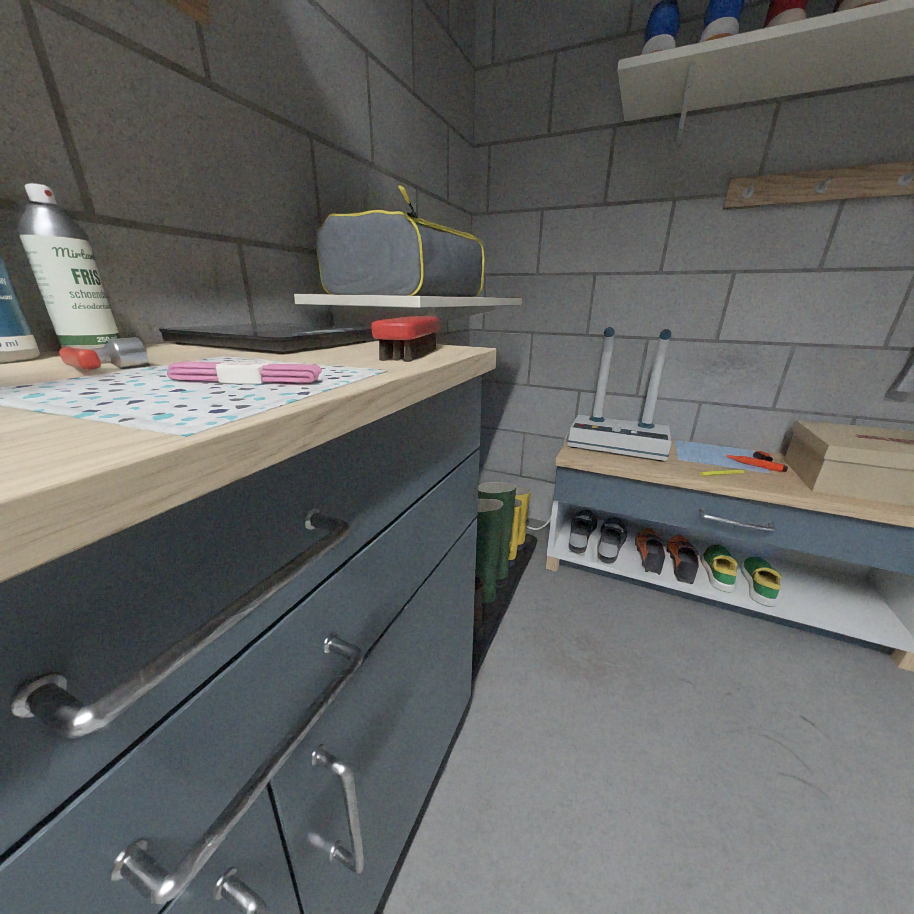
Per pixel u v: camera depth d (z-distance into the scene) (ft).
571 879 2.207
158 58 1.708
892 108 3.149
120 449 0.595
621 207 4.062
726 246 3.828
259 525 0.861
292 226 2.445
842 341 3.721
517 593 4.304
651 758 2.785
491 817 2.456
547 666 3.457
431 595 1.832
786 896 2.169
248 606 0.713
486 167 4.448
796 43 2.660
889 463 3.092
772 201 3.557
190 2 1.738
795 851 2.342
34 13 1.381
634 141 3.846
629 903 2.127
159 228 1.807
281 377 1.014
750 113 3.467
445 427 1.661
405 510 1.487
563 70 3.888
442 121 3.778
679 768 2.730
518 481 5.642
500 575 4.305
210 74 1.898
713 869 2.259
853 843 2.385
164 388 0.964
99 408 0.784
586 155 4.037
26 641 0.541
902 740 2.945
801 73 3.003
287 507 0.926
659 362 3.954
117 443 0.619
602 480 3.973
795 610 3.792
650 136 3.786
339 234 2.330
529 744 2.855
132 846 0.720
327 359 1.473
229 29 1.944
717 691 3.269
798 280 3.701
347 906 1.576
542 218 4.389
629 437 3.958
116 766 0.679
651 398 4.096
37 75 1.407
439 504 1.739
